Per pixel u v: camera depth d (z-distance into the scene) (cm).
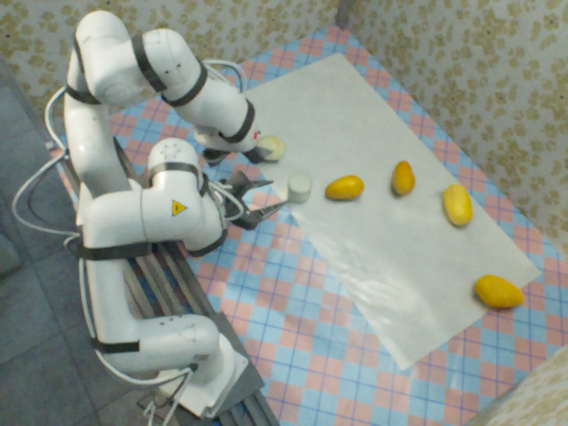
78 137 87.9
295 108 136.1
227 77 140.5
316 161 127.8
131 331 71.4
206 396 87.1
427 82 131.8
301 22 144.2
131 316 73.7
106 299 68.9
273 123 133.1
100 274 68.2
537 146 109.8
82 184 106.8
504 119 114.5
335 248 115.9
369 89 141.1
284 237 116.7
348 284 111.7
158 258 112.4
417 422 98.2
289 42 148.4
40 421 171.1
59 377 178.5
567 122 100.4
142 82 74.8
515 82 107.1
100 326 69.4
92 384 177.9
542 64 99.4
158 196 69.1
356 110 137.0
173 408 72.8
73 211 211.5
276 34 142.4
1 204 211.3
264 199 121.5
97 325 69.9
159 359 70.9
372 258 115.2
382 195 123.8
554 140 105.1
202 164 125.5
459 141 131.4
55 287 194.7
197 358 72.3
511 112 111.8
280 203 111.1
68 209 211.9
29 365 179.9
